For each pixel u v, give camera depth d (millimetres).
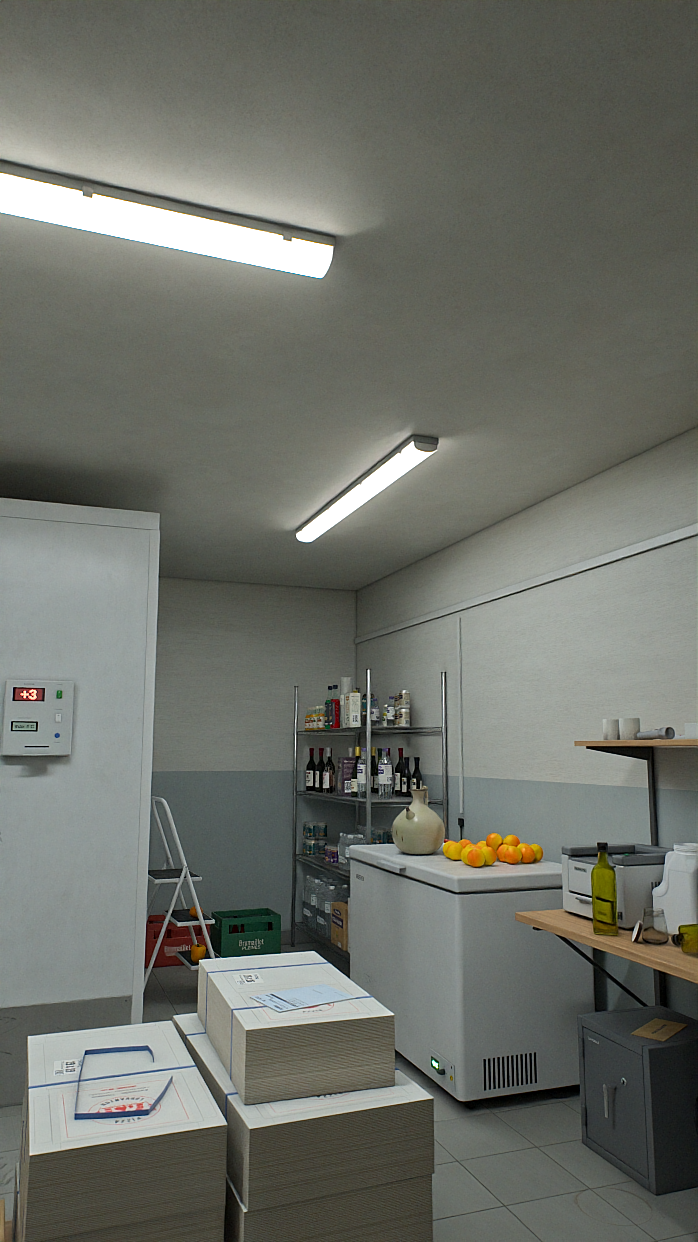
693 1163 2753
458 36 1504
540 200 1942
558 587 4089
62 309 2424
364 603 6463
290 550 5311
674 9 1453
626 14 1462
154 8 1451
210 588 6236
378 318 2466
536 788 4178
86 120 1704
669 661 3358
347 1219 1798
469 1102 3329
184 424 3267
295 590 6460
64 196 1865
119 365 2772
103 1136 1710
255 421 3235
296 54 1542
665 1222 2546
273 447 3511
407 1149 1861
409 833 4015
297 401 3049
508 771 4426
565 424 3260
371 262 2185
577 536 3968
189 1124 1762
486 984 3352
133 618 3751
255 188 1902
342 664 6515
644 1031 2908
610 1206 2629
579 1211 2599
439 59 1552
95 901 3552
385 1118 1851
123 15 1465
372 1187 1825
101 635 3695
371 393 2980
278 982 2250
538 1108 3335
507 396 3004
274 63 1562
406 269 2217
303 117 1692
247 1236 1723
